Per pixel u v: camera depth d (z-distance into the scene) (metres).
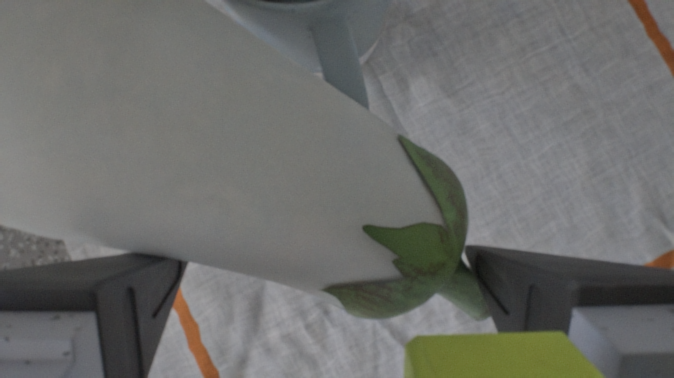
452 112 0.233
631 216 0.222
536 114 0.230
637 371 0.067
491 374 0.053
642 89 0.229
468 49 0.235
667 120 0.226
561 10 0.235
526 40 0.235
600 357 0.072
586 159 0.226
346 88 0.155
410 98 0.234
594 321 0.076
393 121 0.234
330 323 0.224
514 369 0.054
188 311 0.228
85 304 0.077
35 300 0.077
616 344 0.069
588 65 0.232
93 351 0.076
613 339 0.070
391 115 0.234
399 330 0.222
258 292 0.227
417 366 0.057
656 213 0.221
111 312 0.083
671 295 0.081
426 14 0.240
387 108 0.234
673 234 0.220
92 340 0.076
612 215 0.222
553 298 0.087
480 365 0.055
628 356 0.067
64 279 0.080
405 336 0.221
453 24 0.238
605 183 0.224
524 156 0.228
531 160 0.228
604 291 0.080
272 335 0.224
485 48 0.235
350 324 0.223
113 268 0.093
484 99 0.233
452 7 0.240
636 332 0.072
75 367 0.070
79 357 0.072
